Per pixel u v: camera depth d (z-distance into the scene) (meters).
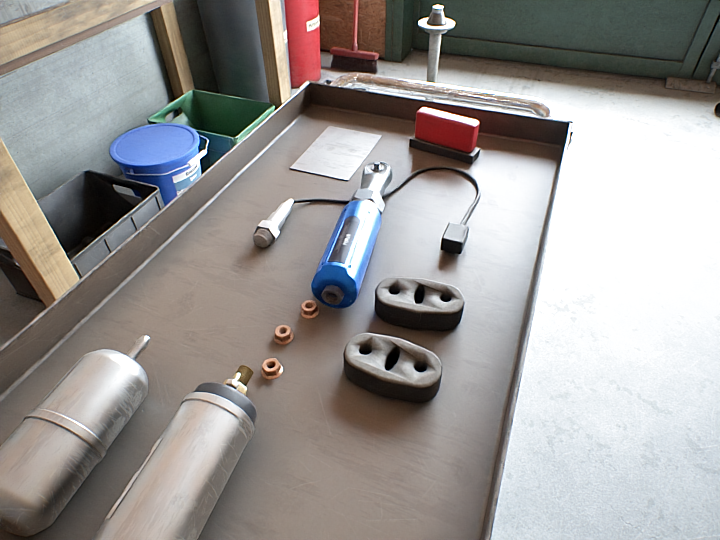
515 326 0.443
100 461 0.346
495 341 0.431
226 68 2.214
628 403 1.281
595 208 1.884
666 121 2.371
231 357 0.422
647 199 1.921
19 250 1.163
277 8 1.865
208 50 2.403
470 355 0.421
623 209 1.877
